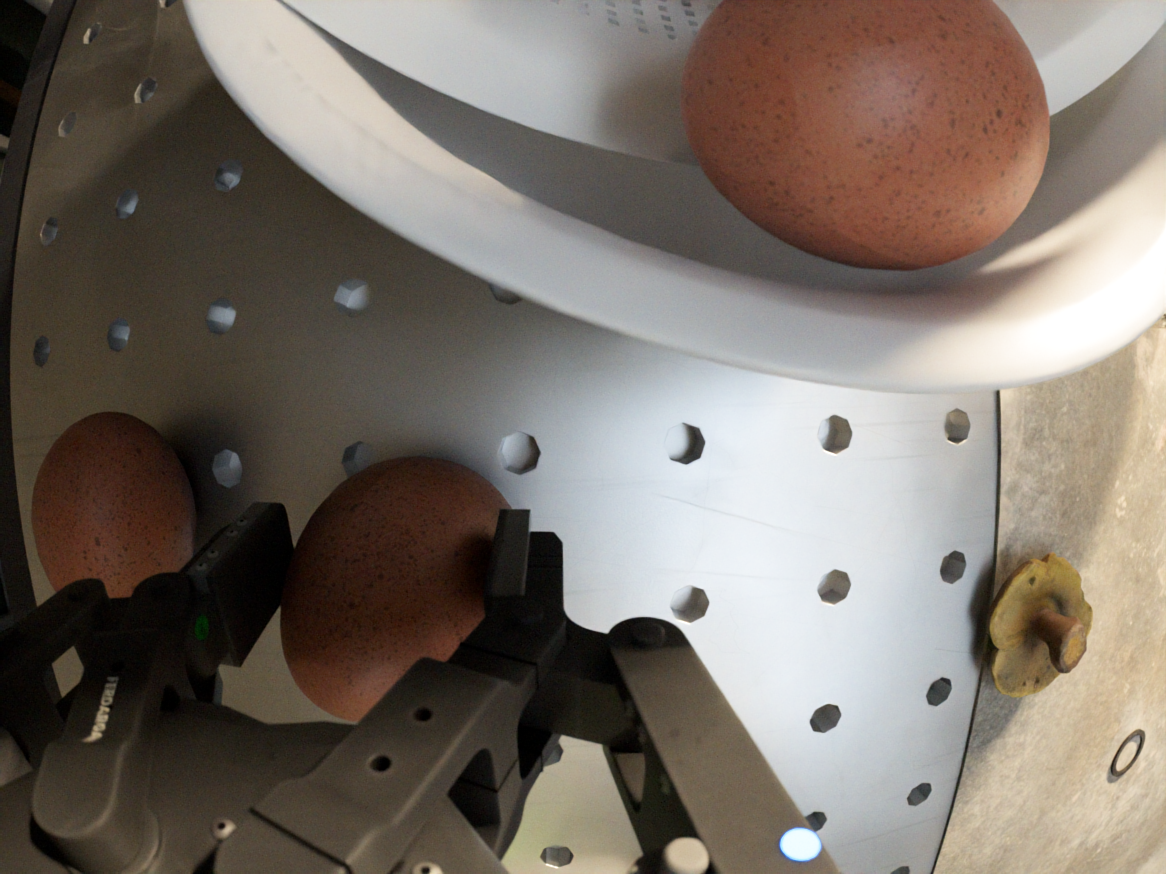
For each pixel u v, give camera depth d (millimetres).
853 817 198
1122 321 74
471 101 101
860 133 62
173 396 177
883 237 76
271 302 177
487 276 69
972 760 198
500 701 71
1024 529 192
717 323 71
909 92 59
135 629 77
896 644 194
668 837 63
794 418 187
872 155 64
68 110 165
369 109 77
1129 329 73
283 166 174
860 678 194
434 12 88
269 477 180
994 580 193
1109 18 86
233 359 177
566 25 104
